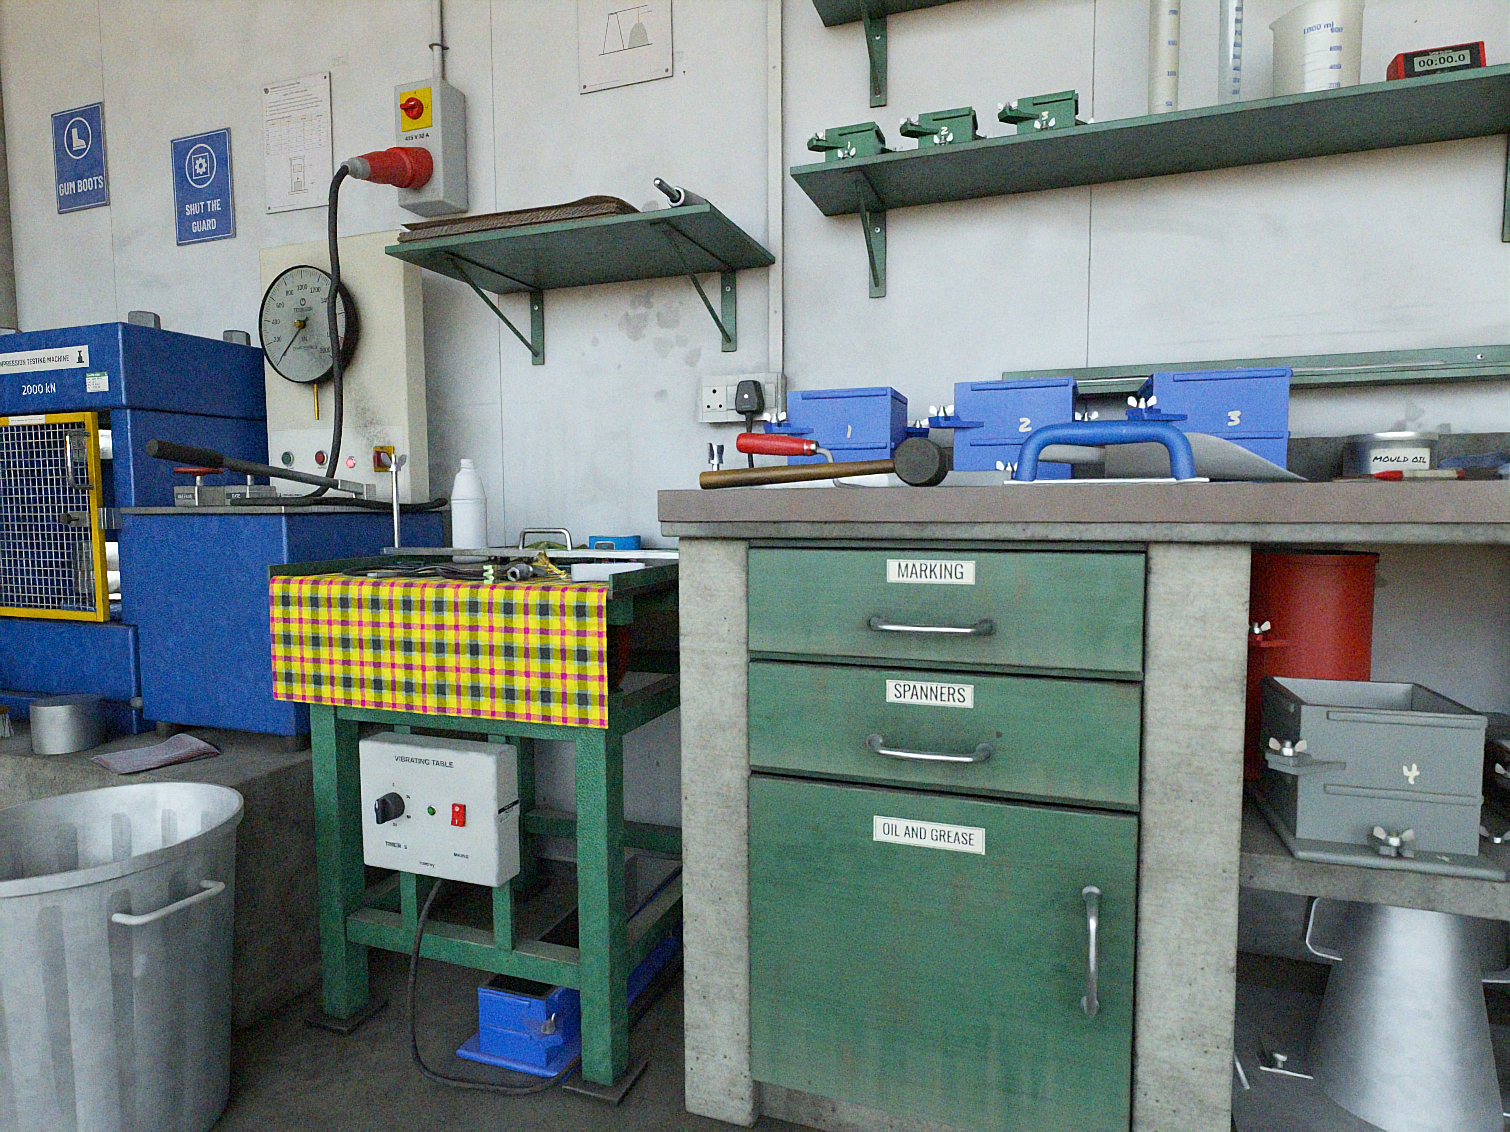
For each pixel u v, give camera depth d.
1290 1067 1.146
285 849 1.433
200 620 1.551
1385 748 0.927
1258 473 1.007
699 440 1.736
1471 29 1.272
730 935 1.136
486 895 1.839
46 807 1.220
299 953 1.464
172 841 1.287
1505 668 1.312
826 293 1.627
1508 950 1.328
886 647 1.021
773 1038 1.108
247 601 1.508
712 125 1.680
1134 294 1.449
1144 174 1.414
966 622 0.987
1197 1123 0.956
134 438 1.645
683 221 1.390
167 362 1.697
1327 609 1.175
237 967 1.357
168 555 1.567
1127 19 1.424
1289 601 1.196
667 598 1.319
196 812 1.284
